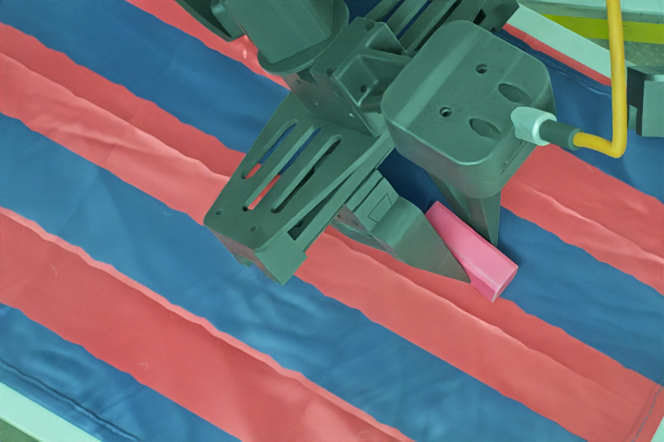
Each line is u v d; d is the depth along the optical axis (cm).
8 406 71.0
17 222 73.1
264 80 75.0
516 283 72.5
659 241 73.1
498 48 56.6
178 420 70.8
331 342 71.7
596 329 72.0
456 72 56.5
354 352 71.6
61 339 71.7
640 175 73.9
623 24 100.1
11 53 75.3
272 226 62.1
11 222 73.1
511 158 56.2
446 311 72.2
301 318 72.0
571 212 73.4
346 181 64.0
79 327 71.9
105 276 72.5
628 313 72.2
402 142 57.1
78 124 74.4
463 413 70.9
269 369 71.4
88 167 73.8
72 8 76.0
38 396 71.0
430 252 67.5
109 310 72.1
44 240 72.8
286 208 62.3
